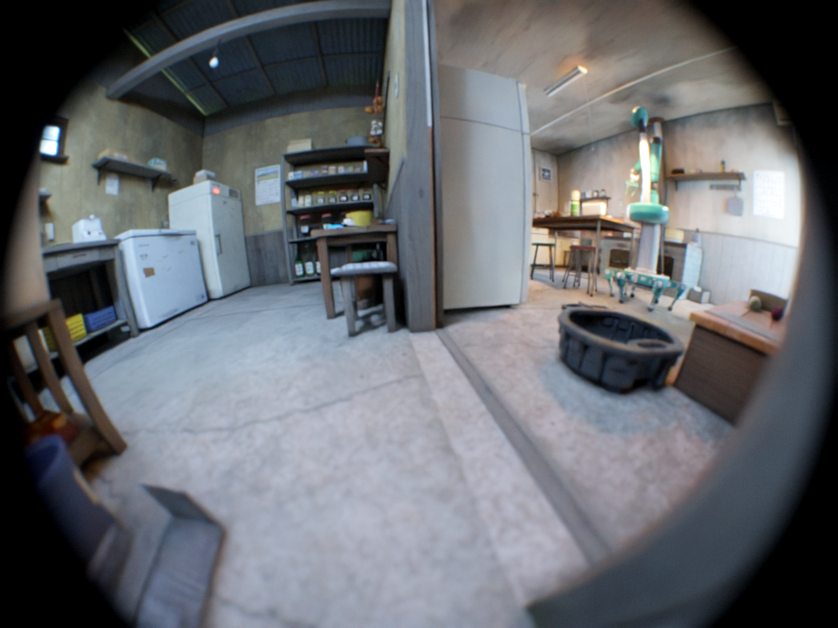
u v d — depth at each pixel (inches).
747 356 9.50
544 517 10.26
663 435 13.29
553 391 22.60
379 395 23.72
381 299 65.02
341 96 84.96
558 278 103.61
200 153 74.70
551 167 151.43
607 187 112.36
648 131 68.51
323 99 83.56
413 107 27.29
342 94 84.58
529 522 10.17
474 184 41.20
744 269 41.11
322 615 5.26
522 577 7.09
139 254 38.50
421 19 20.06
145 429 13.45
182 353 31.70
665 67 25.83
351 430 18.72
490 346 34.24
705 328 14.77
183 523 7.24
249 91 67.43
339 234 43.15
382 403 22.45
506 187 42.43
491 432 18.10
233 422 17.86
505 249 47.13
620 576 2.41
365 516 11.28
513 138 38.71
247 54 44.87
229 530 8.31
